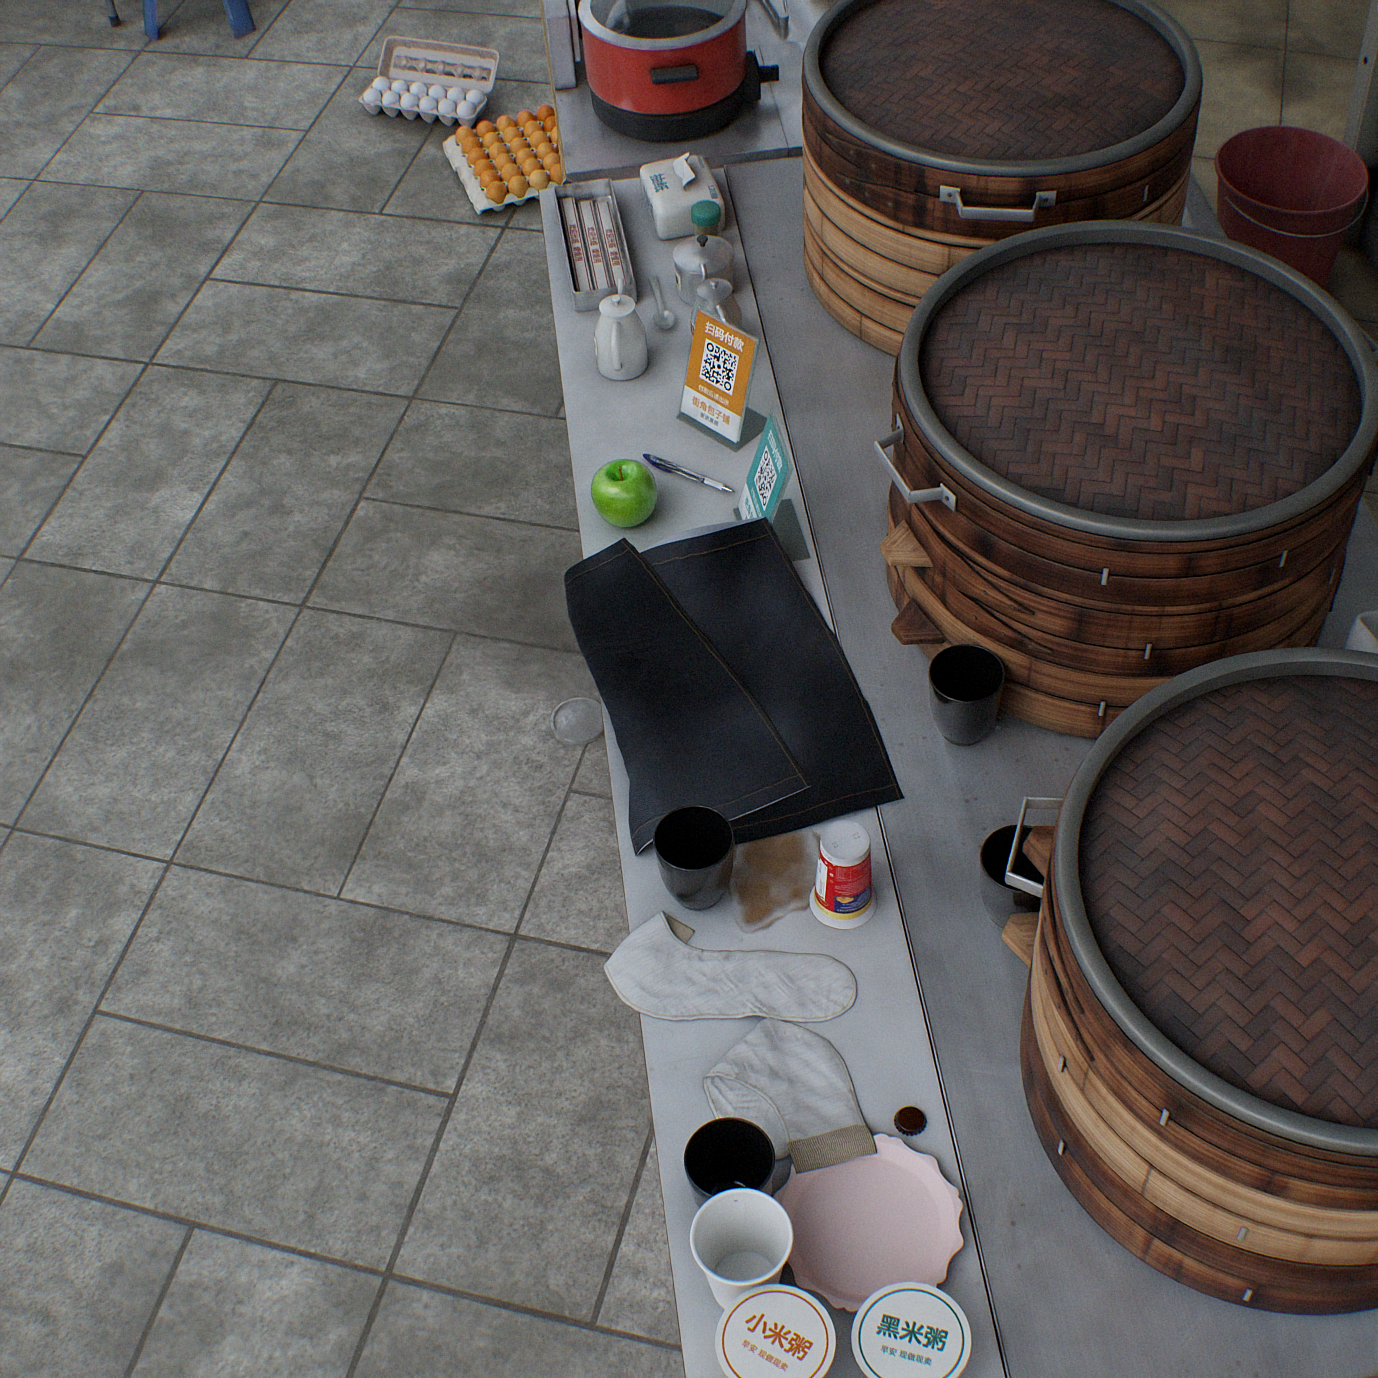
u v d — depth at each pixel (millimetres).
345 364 3772
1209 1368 1620
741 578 2227
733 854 1917
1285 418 1930
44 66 4622
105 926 2925
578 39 2932
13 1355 2473
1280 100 4213
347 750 3128
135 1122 2699
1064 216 2278
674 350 2554
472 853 2979
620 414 2476
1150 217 2352
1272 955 1513
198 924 2919
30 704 3234
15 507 3561
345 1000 2816
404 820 3028
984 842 1881
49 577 3433
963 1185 1756
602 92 2836
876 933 1940
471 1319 2482
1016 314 2057
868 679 2157
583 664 3221
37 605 3388
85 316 3933
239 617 3338
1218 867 1572
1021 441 1931
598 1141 2644
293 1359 2456
